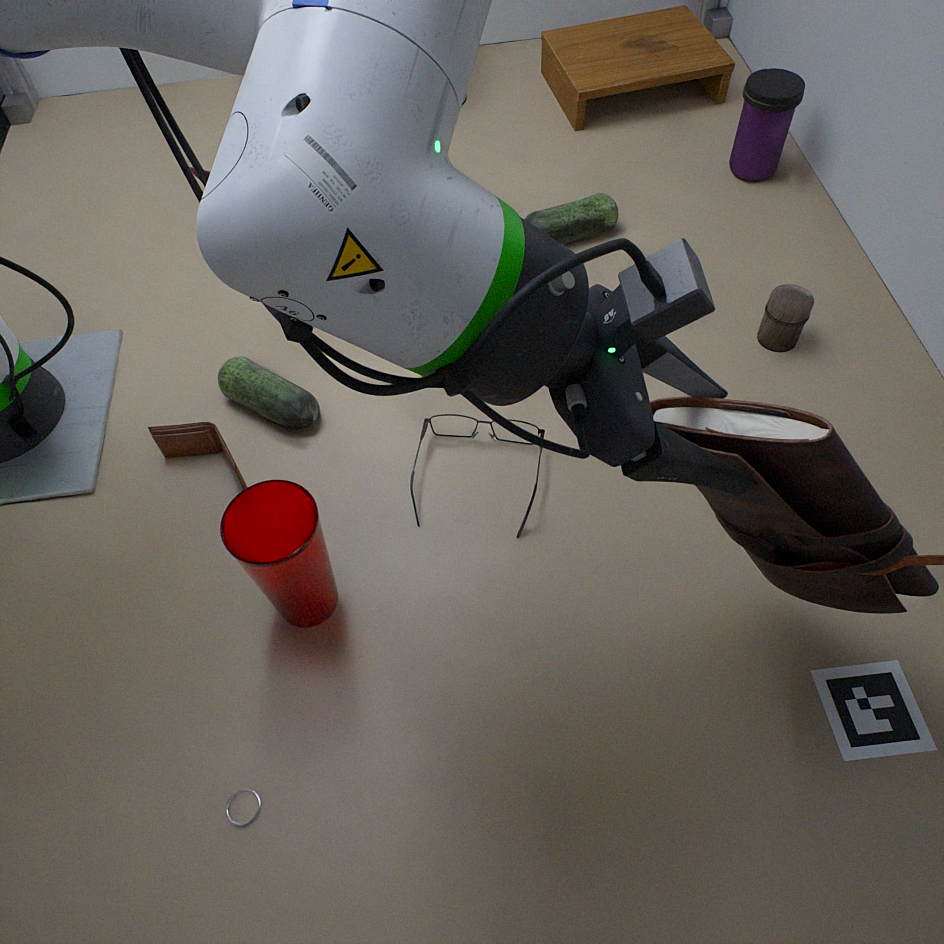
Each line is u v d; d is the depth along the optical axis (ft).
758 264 3.537
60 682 2.611
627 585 2.682
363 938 2.136
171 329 3.538
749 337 3.291
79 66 4.627
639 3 4.688
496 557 2.775
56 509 3.013
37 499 3.046
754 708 2.420
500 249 1.261
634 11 4.723
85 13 1.395
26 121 4.593
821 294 3.406
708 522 2.801
